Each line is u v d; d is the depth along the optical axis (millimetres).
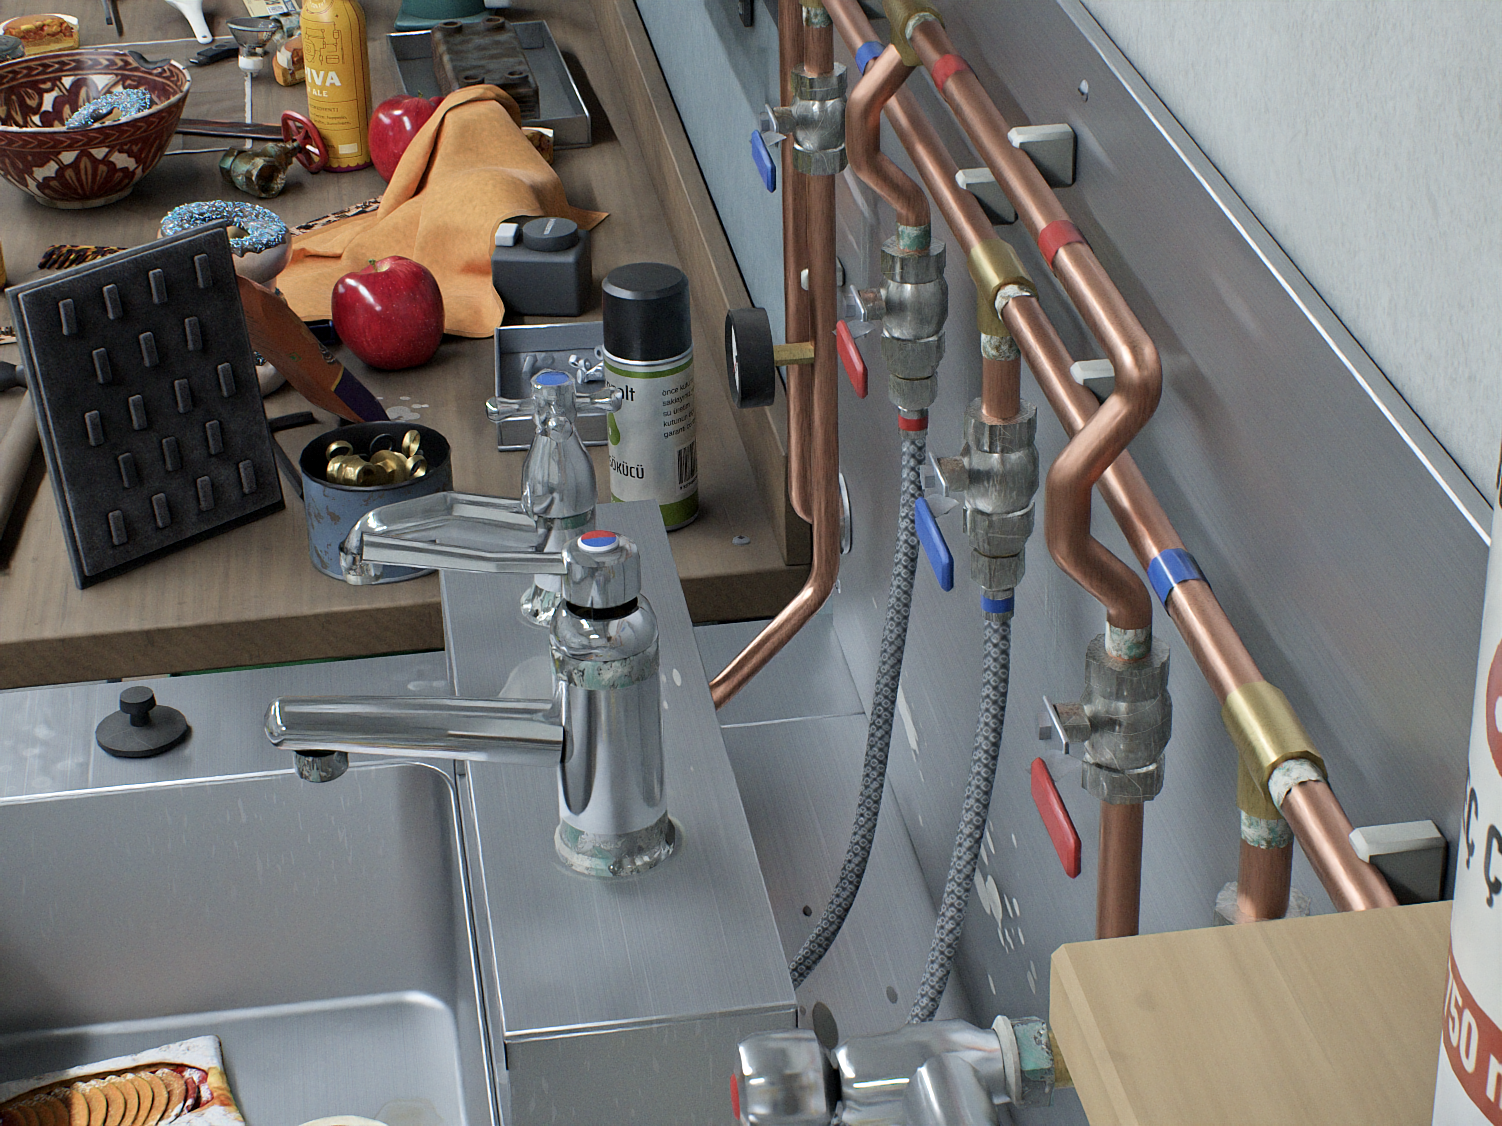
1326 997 497
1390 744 827
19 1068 1723
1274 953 508
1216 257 949
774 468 1946
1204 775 1021
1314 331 859
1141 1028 491
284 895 1732
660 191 2483
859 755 1702
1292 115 889
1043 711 1020
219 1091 1683
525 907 1297
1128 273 1059
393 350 2201
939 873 1547
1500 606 404
